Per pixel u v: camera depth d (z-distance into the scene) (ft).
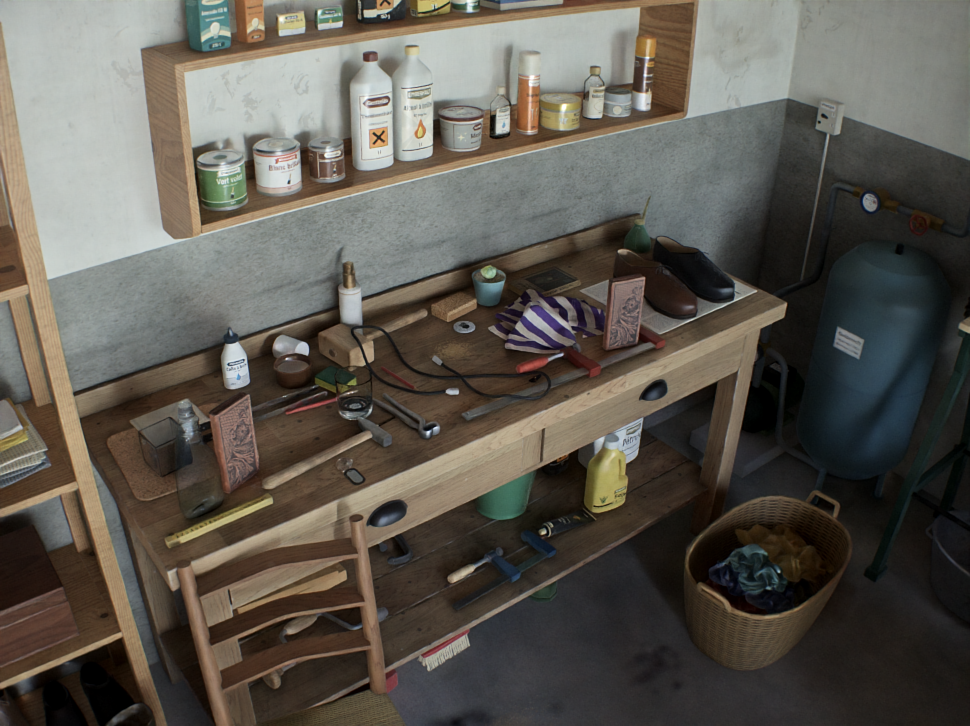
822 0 9.621
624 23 8.389
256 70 6.431
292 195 6.448
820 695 7.998
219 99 6.357
